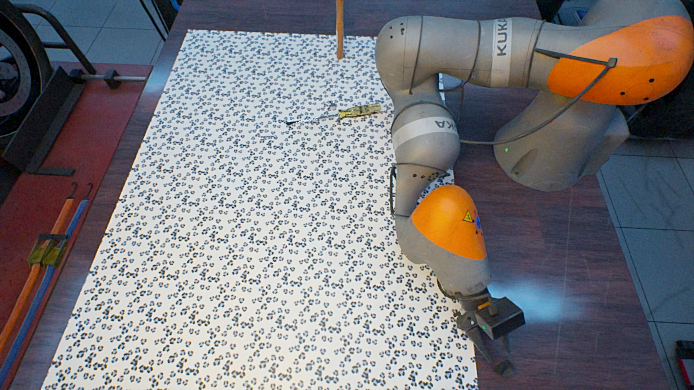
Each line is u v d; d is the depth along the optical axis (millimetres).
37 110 1357
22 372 717
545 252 852
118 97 1522
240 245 853
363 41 1217
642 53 588
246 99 1082
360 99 1086
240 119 1043
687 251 1734
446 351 743
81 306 780
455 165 972
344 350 742
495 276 822
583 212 905
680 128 1673
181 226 875
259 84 1113
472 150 997
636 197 1879
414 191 749
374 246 854
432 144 692
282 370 723
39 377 713
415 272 824
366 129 1029
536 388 711
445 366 729
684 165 1982
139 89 1546
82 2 2653
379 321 771
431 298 796
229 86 1108
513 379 719
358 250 849
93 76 1519
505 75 722
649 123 1762
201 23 1257
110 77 1497
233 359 732
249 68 1148
